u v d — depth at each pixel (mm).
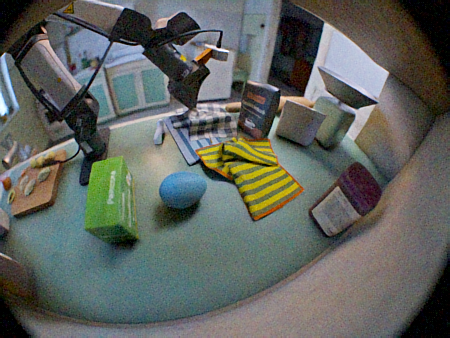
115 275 171
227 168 302
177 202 225
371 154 393
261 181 304
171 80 326
